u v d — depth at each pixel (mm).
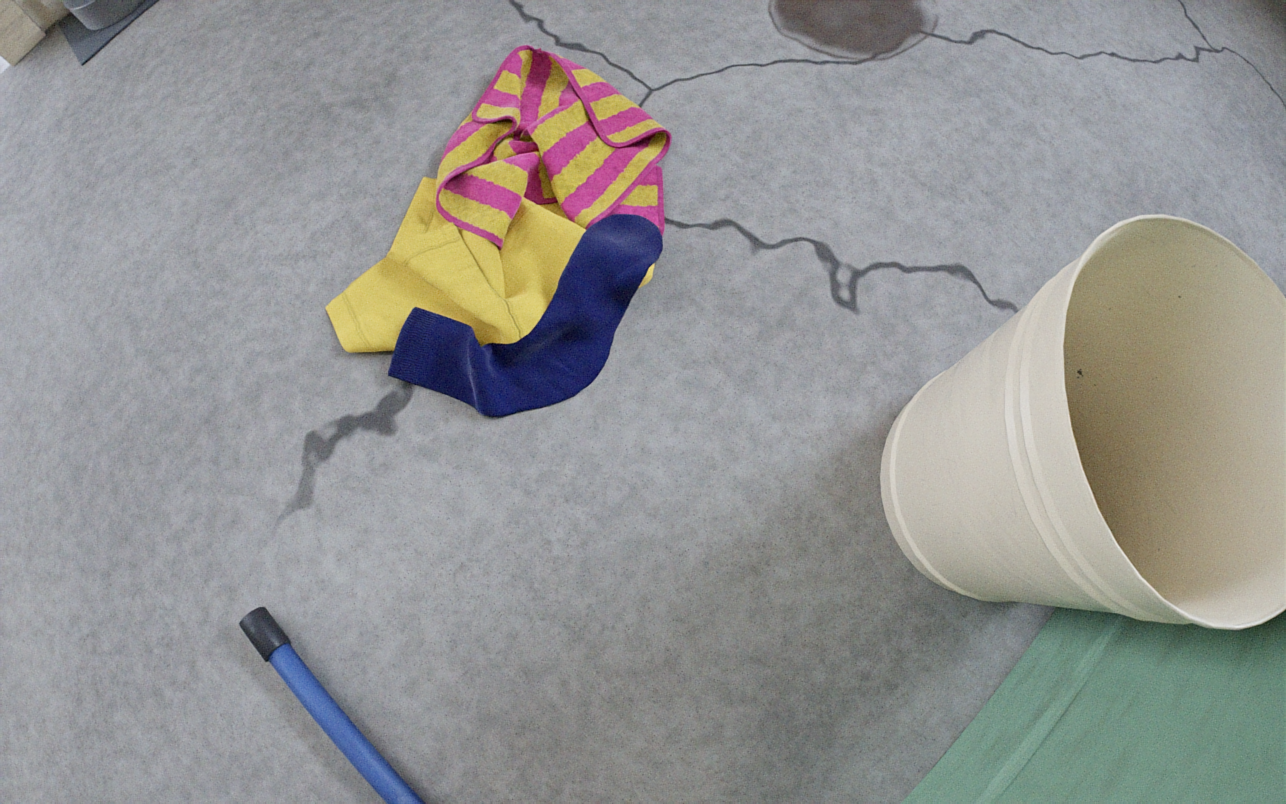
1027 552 307
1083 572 266
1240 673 250
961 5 648
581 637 482
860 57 621
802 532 499
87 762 449
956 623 476
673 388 530
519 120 580
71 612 485
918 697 463
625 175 572
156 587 492
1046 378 264
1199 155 597
